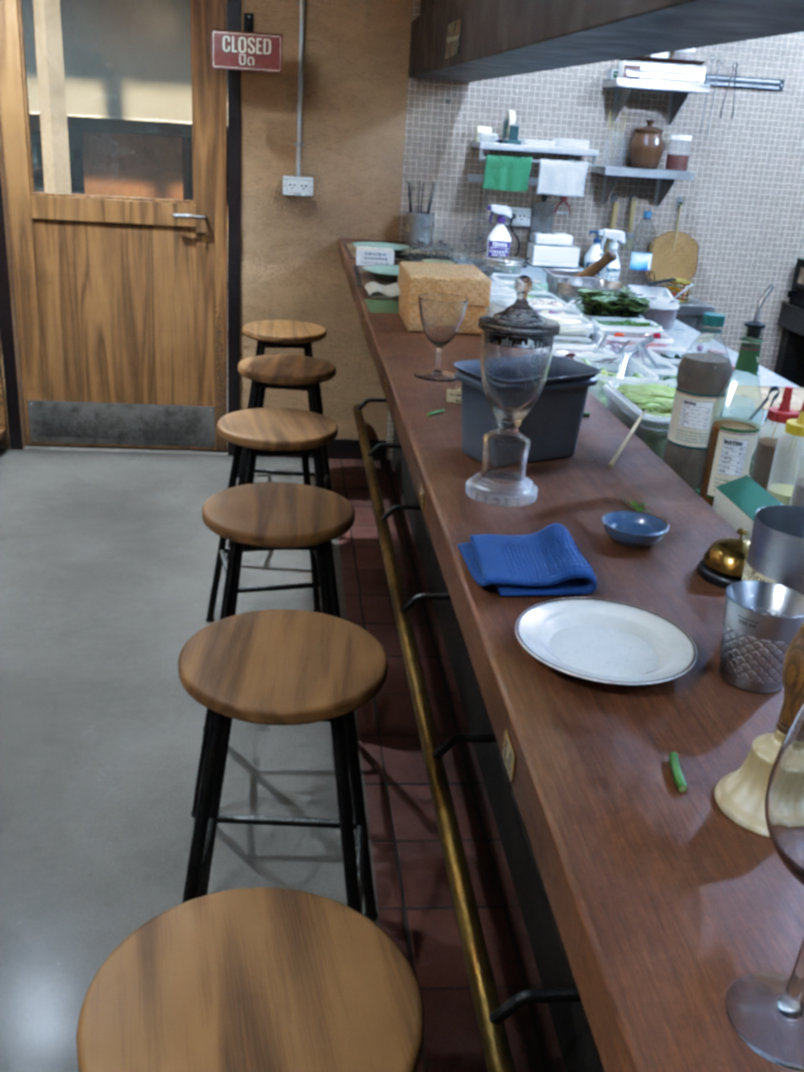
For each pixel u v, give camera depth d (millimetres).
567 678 957
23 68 3896
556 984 1739
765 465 1569
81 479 4109
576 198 4229
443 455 1568
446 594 2610
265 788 2318
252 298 4261
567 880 706
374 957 1012
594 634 1032
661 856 729
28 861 2051
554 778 809
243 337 4320
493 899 2032
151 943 1011
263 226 4155
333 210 4157
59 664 2767
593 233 4291
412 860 2124
